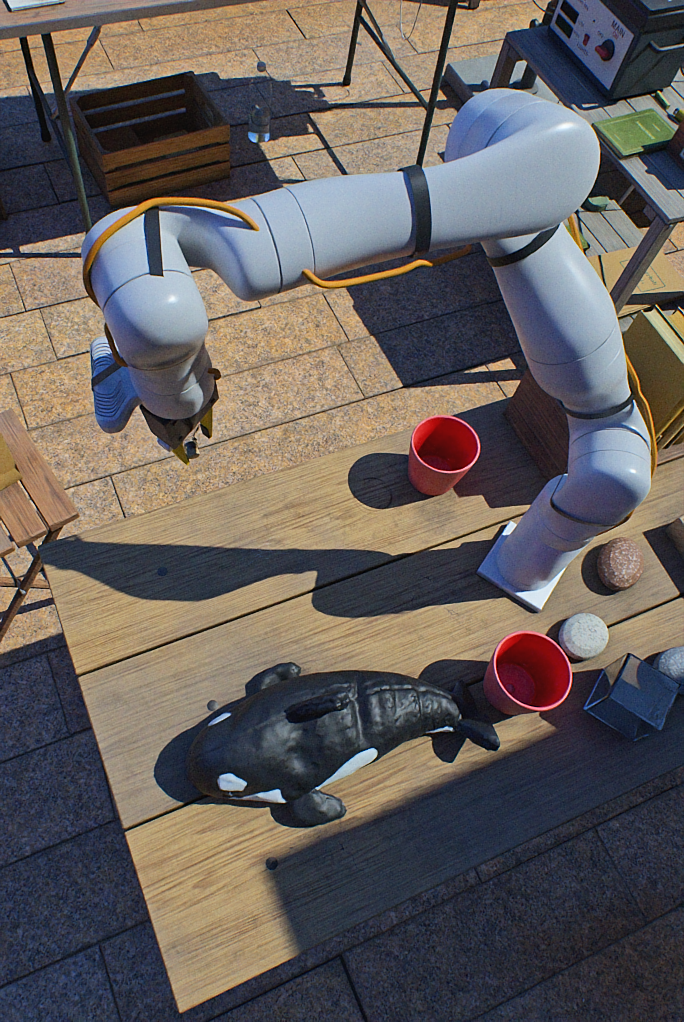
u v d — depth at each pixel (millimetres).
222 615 1085
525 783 1011
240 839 949
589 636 1084
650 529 1213
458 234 562
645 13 1811
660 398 1125
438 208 541
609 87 1976
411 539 1168
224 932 901
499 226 567
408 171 533
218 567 1119
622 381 787
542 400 1177
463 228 559
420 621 1106
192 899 914
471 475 1232
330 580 1124
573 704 1067
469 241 573
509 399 1311
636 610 1144
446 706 999
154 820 952
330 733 932
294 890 928
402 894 936
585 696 1074
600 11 1926
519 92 576
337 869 943
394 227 542
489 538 1180
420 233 550
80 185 2183
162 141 2391
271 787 931
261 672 1051
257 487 1187
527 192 553
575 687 1079
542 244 664
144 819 952
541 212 569
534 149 537
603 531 956
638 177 1873
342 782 992
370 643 1084
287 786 935
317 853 949
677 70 1999
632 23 1852
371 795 987
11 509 1466
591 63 2005
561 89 2016
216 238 527
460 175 534
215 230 524
